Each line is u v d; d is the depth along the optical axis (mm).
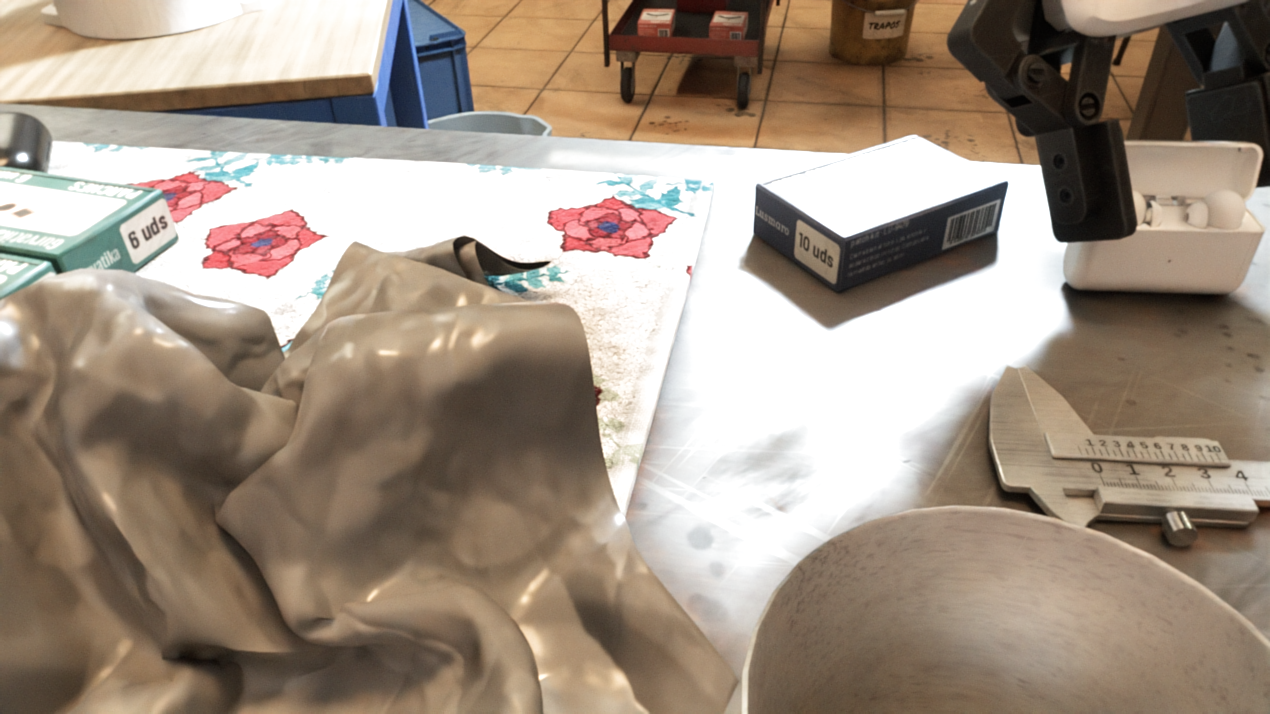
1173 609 156
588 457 247
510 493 238
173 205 424
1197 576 248
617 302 351
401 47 1007
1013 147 2459
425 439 219
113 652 217
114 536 204
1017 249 383
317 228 403
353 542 209
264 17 787
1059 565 167
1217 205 331
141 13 742
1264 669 143
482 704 187
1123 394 308
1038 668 179
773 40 3178
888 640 181
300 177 444
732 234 399
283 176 445
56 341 223
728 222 407
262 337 262
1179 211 343
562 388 231
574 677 214
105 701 193
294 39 739
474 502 235
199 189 436
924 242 371
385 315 223
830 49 3052
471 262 318
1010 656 181
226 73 681
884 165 394
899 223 357
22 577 207
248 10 796
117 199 375
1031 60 304
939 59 2994
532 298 355
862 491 276
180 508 215
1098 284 348
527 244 388
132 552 201
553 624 224
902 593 175
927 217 364
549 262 349
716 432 298
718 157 460
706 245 392
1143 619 161
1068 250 356
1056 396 298
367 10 796
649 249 382
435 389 217
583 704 209
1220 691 151
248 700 217
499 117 2050
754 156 460
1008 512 166
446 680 203
